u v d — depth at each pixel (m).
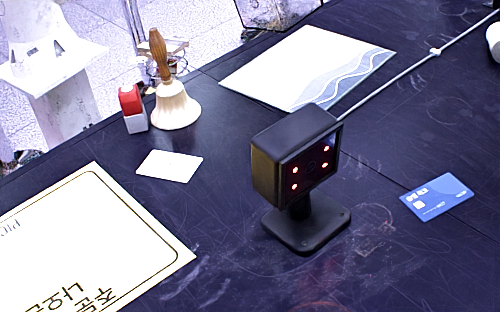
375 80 0.966
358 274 0.671
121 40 3.179
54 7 1.045
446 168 0.784
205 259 0.720
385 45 1.047
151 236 0.760
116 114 0.989
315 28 1.120
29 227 0.801
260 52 1.082
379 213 0.739
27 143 2.550
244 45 1.110
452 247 0.680
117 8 3.526
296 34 1.111
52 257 0.751
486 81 0.926
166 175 0.849
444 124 0.856
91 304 0.684
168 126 0.932
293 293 0.663
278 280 0.680
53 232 0.787
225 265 0.708
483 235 0.686
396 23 1.106
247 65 1.047
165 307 0.670
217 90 1.003
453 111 0.877
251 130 0.905
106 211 0.807
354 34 1.091
